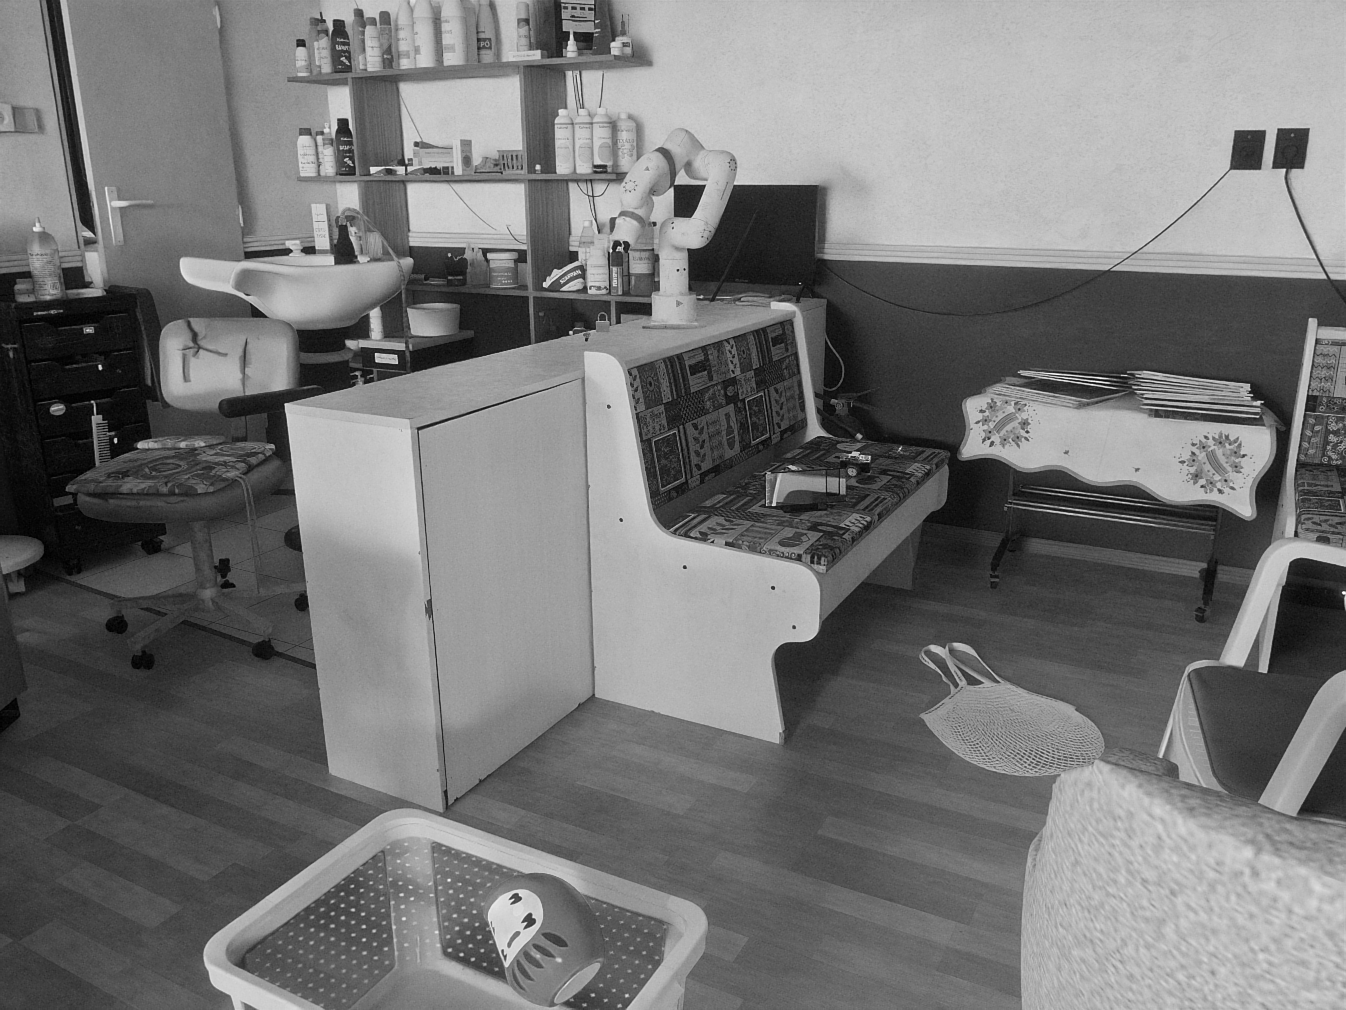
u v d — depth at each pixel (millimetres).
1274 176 2915
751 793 2152
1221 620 2964
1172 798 527
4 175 3291
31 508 3332
